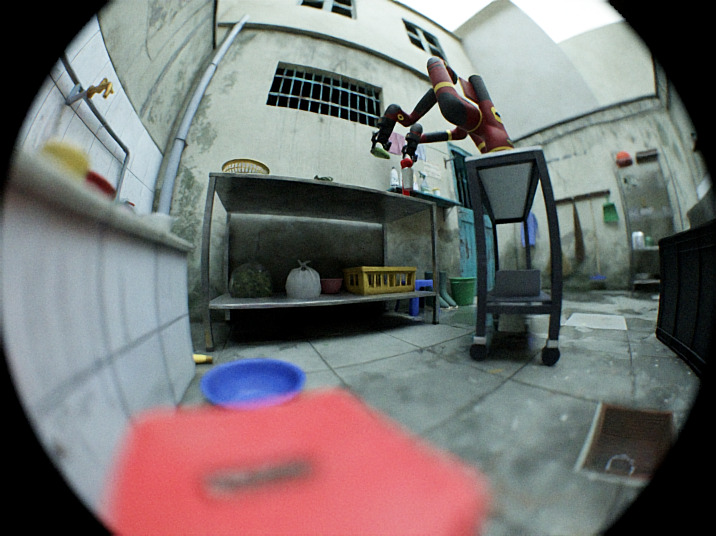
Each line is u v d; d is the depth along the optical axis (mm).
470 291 1838
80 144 234
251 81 1312
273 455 99
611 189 1381
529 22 1405
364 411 161
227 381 437
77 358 78
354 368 671
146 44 287
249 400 427
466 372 571
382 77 1934
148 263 294
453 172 2315
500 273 725
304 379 427
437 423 354
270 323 1300
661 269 256
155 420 92
